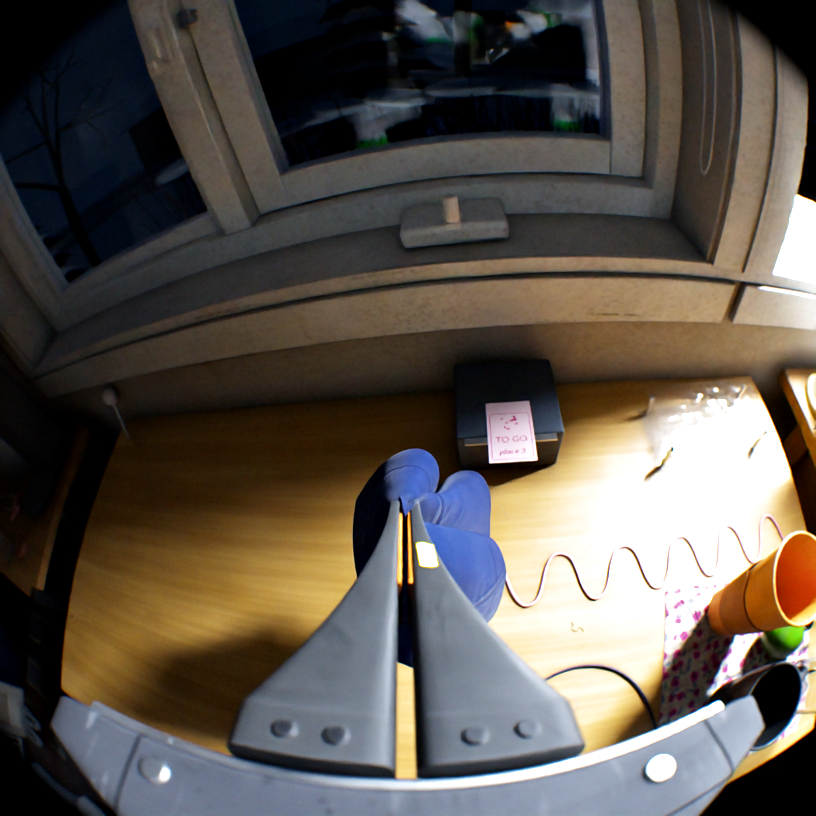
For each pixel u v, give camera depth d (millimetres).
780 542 316
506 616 368
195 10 185
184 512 511
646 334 438
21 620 1081
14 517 518
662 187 357
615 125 326
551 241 380
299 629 392
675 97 248
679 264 340
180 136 345
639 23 192
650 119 300
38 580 421
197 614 414
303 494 498
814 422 350
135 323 467
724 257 310
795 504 334
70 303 549
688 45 170
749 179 222
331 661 71
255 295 420
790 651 201
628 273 365
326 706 58
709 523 367
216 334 460
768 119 153
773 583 188
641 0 158
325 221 451
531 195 405
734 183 235
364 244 436
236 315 440
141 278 506
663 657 296
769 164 194
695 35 147
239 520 490
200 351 487
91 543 502
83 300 527
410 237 393
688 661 281
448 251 394
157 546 483
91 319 548
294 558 447
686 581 337
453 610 90
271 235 465
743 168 216
